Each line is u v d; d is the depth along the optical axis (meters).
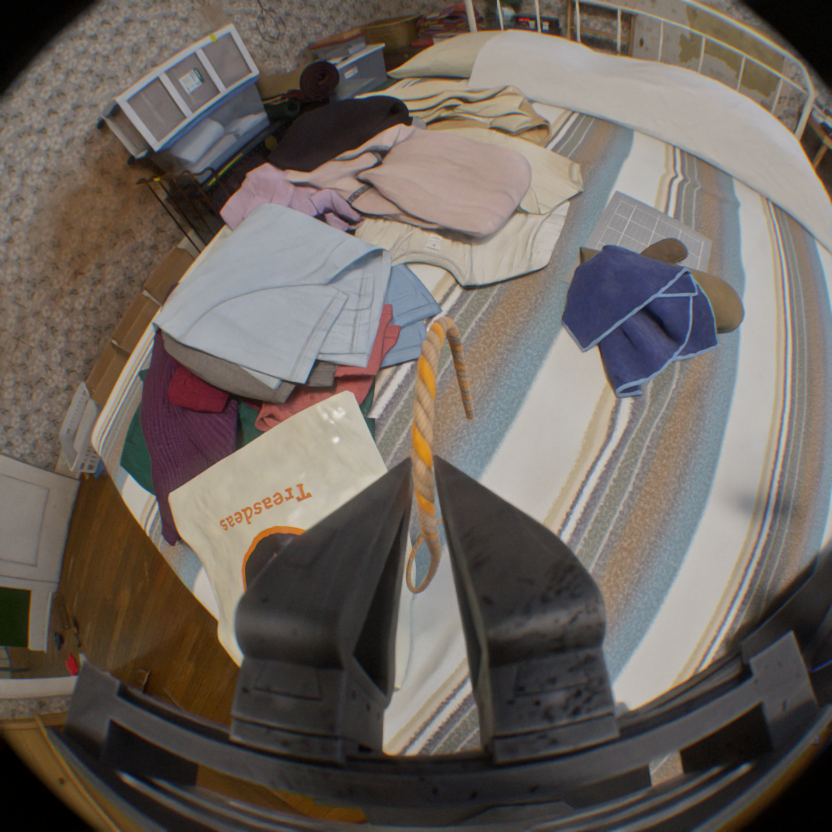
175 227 1.542
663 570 0.350
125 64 0.614
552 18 1.061
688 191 0.521
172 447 0.493
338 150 0.626
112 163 0.970
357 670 0.053
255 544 0.427
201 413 0.495
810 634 0.198
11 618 0.922
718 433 0.383
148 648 1.084
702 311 0.400
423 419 0.107
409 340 0.508
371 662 0.076
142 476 0.553
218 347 0.435
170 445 0.492
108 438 0.622
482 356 0.490
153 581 1.186
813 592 0.221
